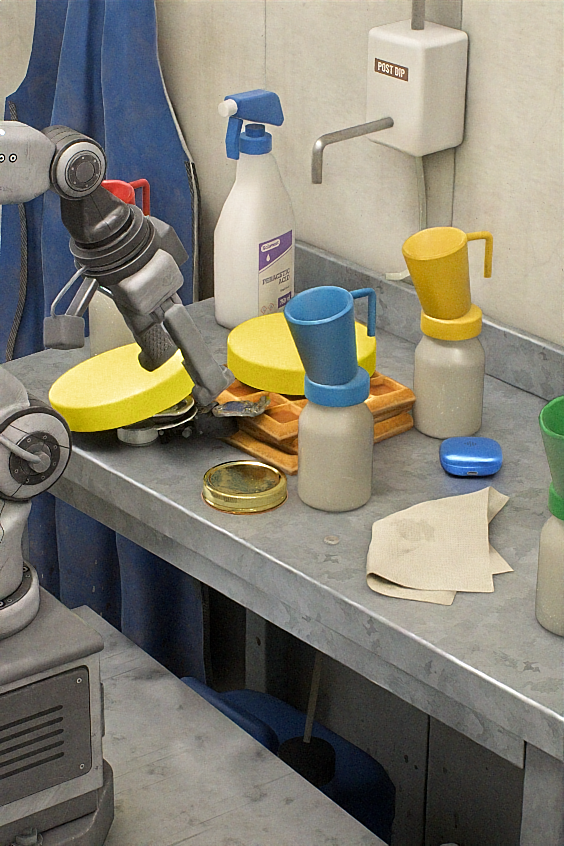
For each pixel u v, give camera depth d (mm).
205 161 2603
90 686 1739
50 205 2708
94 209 1674
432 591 1895
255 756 1956
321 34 2386
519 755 1792
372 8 2314
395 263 2399
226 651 2860
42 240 2732
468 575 1918
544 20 2137
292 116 2460
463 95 2233
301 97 2440
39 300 2871
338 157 2421
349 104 2383
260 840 1843
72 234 1698
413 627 1842
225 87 2536
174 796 1899
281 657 2715
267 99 2341
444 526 1962
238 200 2368
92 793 1787
